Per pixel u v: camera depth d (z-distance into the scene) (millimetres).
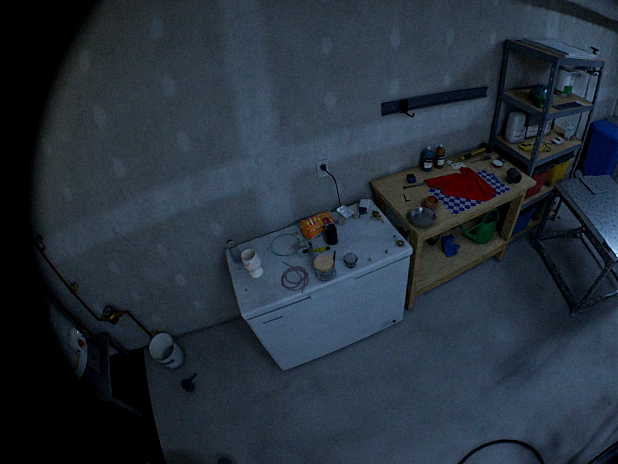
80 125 943
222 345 2026
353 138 1859
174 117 1243
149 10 876
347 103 1700
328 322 1758
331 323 1781
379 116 1856
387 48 1606
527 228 2849
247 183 1670
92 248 1278
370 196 2206
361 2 1369
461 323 2228
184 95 1213
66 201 1053
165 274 1680
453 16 1655
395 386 1853
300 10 1258
